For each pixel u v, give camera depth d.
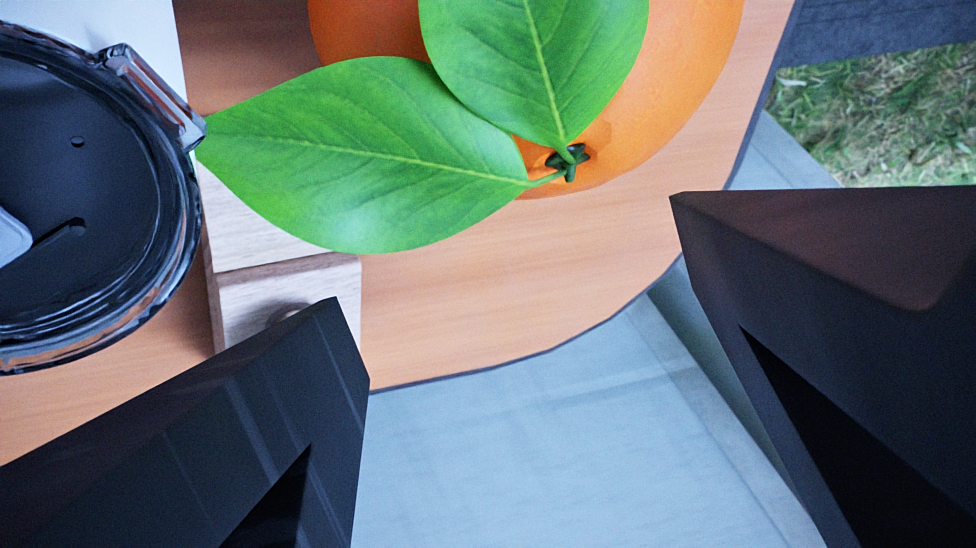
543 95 0.199
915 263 0.053
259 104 0.200
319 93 0.198
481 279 0.376
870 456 0.074
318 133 0.203
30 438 0.347
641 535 0.475
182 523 0.070
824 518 0.078
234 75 0.284
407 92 0.197
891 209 0.066
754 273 0.074
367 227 0.212
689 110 0.230
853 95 1.523
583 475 0.496
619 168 0.225
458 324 0.388
